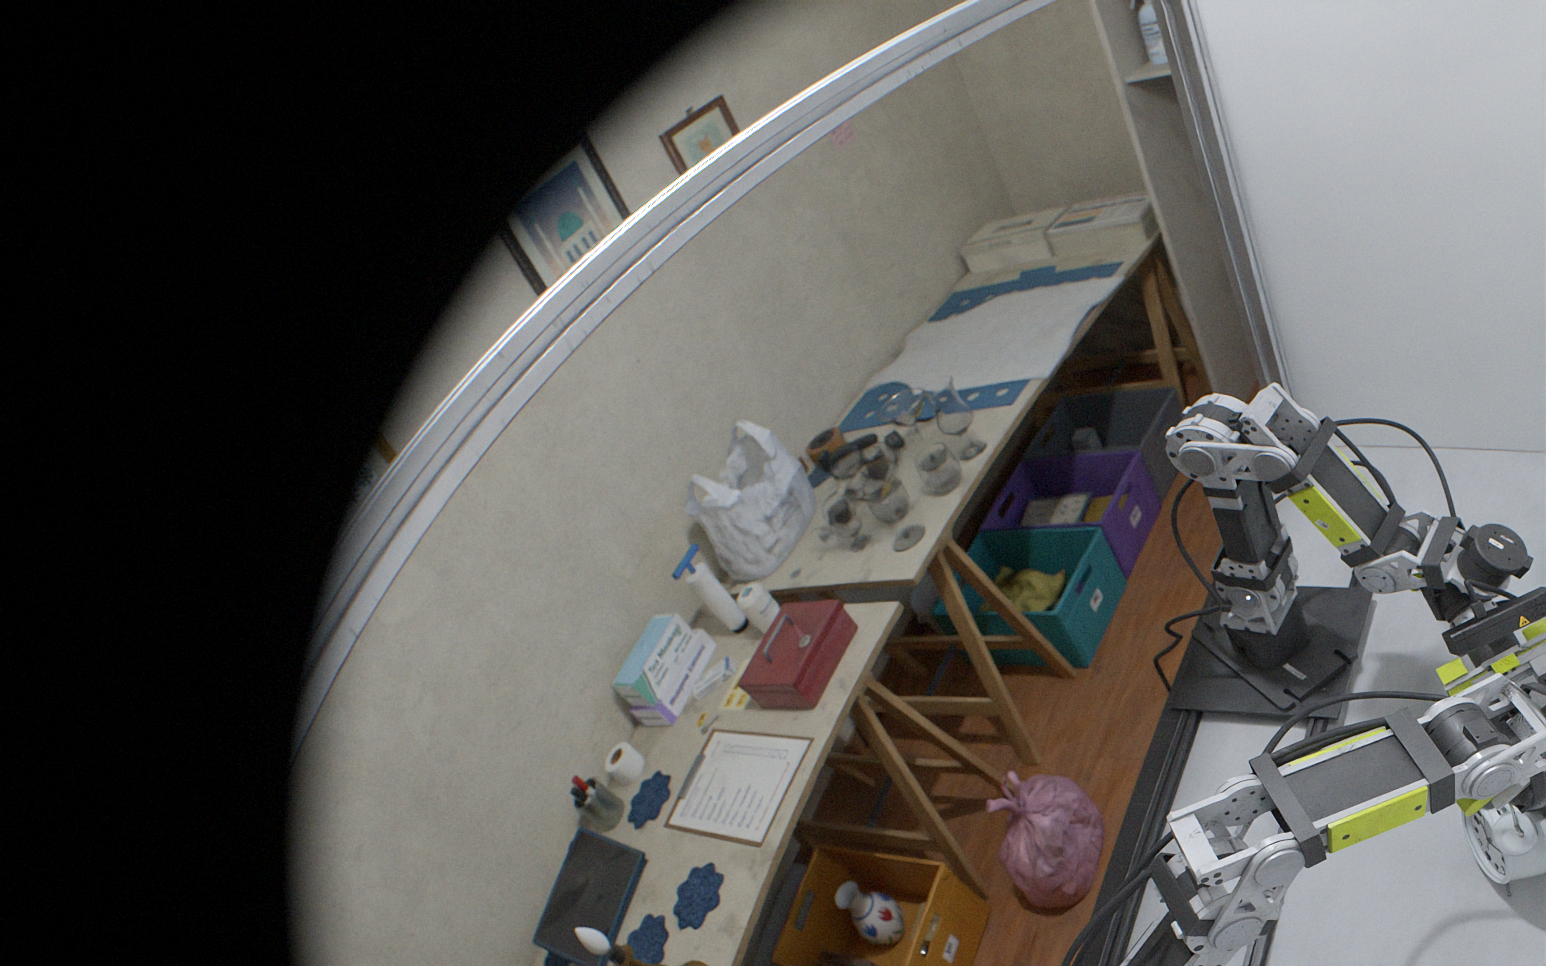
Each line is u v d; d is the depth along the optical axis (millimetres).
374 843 1014
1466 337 1294
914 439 1984
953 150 2181
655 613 1691
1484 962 1097
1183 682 1299
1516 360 1319
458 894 1234
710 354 1629
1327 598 1339
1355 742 790
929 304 2354
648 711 1613
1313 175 1064
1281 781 761
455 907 1227
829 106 425
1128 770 2368
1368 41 861
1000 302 2265
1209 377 2760
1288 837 737
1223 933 780
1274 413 960
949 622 2428
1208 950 811
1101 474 2700
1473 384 1376
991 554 2610
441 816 1180
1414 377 1381
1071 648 2462
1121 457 2628
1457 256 1163
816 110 416
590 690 1542
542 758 1434
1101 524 2474
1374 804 758
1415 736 787
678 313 1485
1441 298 1235
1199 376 3019
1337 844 767
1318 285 1240
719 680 1676
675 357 1528
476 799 1267
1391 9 814
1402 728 790
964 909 2113
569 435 1311
